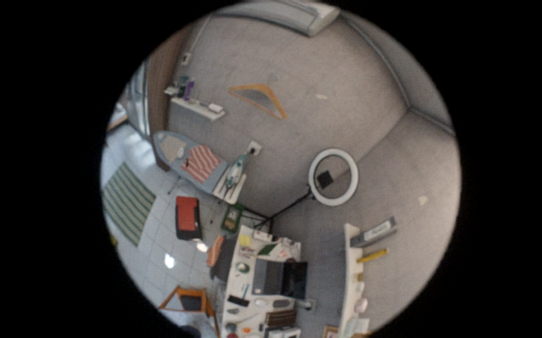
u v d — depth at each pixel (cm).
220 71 40.3
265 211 154.8
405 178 34.6
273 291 48.0
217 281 71.1
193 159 66.7
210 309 29.7
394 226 23.1
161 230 60.9
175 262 51.8
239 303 30.6
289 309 39.1
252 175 108.1
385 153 55.1
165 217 74.1
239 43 24.3
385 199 45.7
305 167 94.4
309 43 24.6
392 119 44.7
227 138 81.6
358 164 79.5
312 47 26.8
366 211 56.0
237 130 76.3
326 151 68.6
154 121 41.3
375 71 24.2
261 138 80.1
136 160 54.4
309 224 99.6
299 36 20.9
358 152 75.6
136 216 35.1
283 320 26.3
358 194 68.5
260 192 125.2
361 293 21.2
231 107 62.9
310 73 42.5
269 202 137.1
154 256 32.9
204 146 78.0
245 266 53.7
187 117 64.6
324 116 62.4
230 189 77.1
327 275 50.5
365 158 74.0
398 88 22.6
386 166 52.2
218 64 35.3
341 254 54.2
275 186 115.2
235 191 78.8
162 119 48.9
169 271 37.1
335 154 64.1
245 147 86.8
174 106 52.4
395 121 44.3
